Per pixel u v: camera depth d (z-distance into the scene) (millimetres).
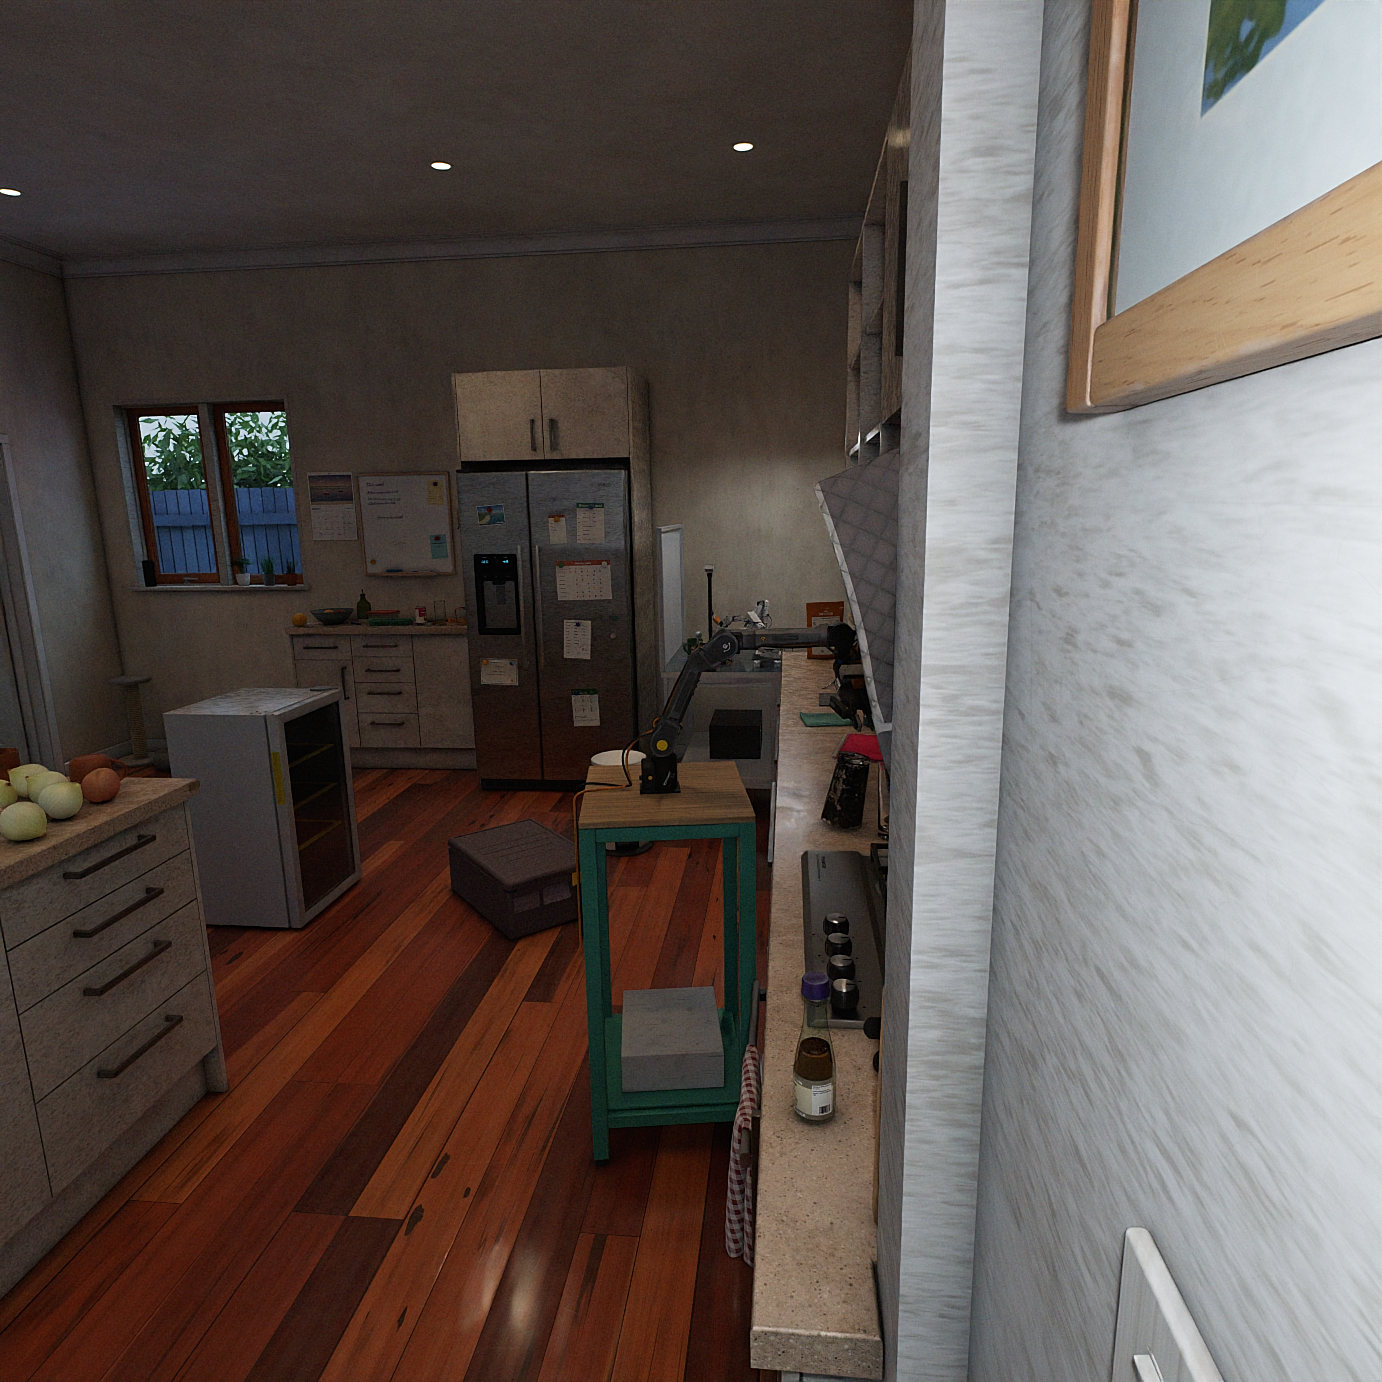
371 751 5506
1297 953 227
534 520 4668
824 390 5071
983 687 536
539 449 4723
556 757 4928
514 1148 2205
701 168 4106
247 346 5382
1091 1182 379
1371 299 166
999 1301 542
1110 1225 357
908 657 595
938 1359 638
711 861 3970
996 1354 550
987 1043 577
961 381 502
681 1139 2225
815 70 3205
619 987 2937
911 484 585
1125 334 287
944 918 569
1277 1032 236
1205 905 277
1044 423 454
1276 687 237
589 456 4702
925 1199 612
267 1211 2021
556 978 3001
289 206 4515
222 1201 2054
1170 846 302
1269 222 215
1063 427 422
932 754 548
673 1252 1888
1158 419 314
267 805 3278
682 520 5310
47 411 5314
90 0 2700
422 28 2883
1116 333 295
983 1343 586
